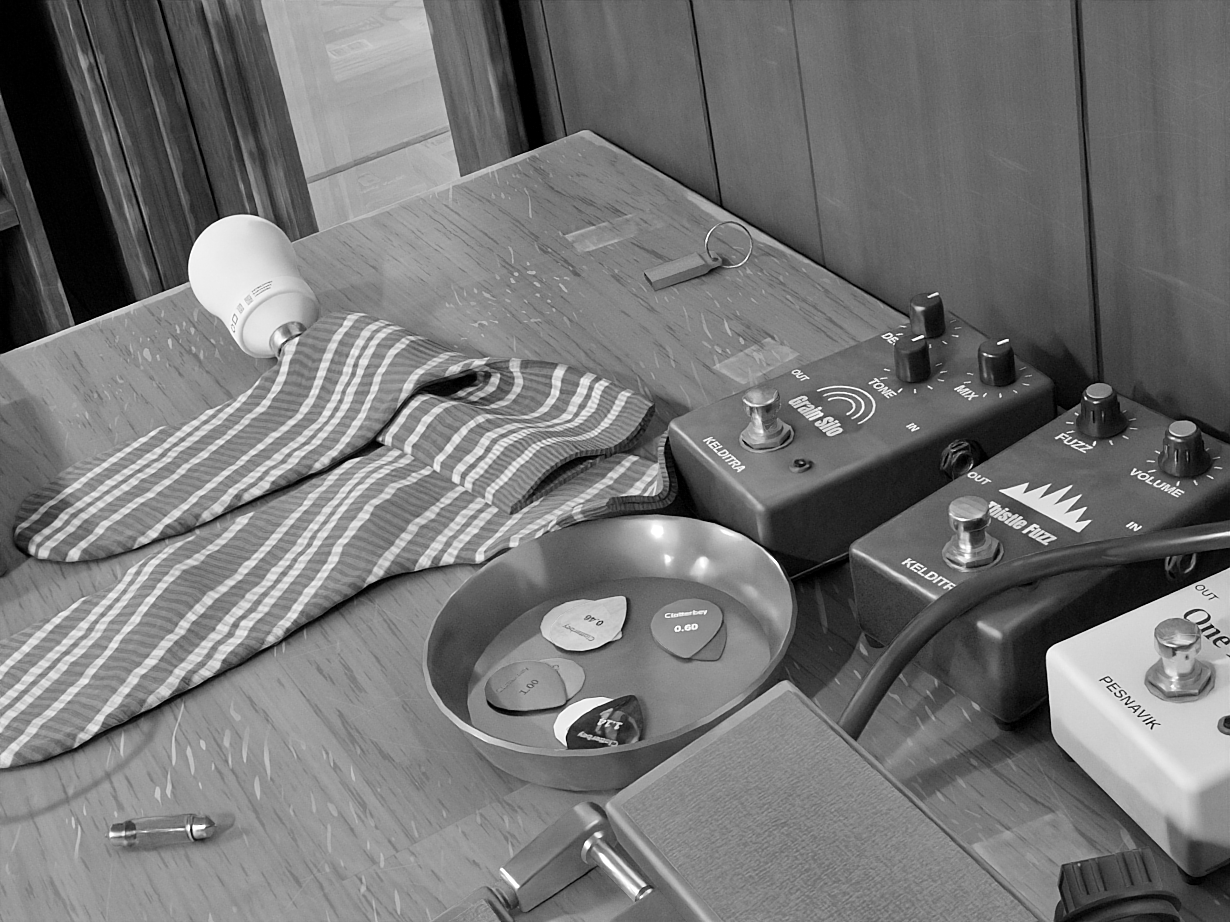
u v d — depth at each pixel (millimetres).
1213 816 535
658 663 651
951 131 758
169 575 724
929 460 686
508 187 984
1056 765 594
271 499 776
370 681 673
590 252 913
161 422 838
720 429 703
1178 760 535
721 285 870
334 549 726
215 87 1858
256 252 862
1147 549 599
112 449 816
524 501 738
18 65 2348
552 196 968
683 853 481
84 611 721
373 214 979
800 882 465
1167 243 673
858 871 463
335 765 639
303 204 2072
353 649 689
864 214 834
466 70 1081
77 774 653
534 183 983
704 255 887
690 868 477
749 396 687
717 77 900
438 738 643
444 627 658
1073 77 684
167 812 631
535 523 715
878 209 823
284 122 2032
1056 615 600
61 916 599
